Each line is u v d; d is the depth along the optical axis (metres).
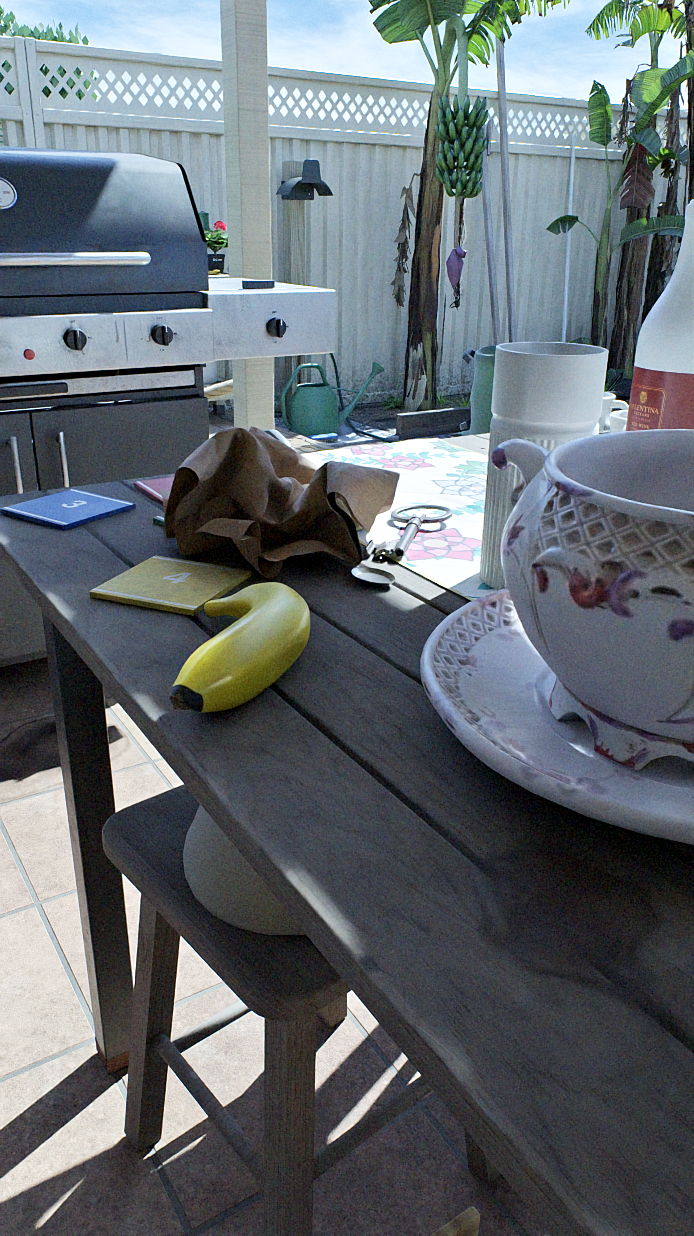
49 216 1.781
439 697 0.487
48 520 0.852
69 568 0.752
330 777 0.474
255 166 2.429
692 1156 0.284
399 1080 1.174
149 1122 1.065
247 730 0.517
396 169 5.426
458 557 0.785
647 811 0.393
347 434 5.074
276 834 0.429
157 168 1.922
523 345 0.700
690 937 0.371
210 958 0.764
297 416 4.885
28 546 0.801
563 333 6.354
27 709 2.044
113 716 2.023
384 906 0.385
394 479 0.758
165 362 1.923
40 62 4.271
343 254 5.405
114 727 1.977
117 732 1.958
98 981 1.110
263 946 0.763
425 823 0.440
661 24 5.606
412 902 0.388
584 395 0.646
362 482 0.741
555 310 6.405
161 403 2.000
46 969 1.338
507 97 5.611
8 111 4.246
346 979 0.368
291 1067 0.783
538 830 0.435
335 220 5.331
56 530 0.843
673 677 0.410
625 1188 0.274
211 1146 1.085
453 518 0.889
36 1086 1.157
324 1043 1.224
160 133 4.649
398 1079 1.176
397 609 0.682
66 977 1.324
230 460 0.778
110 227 1.835
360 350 5.687
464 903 0.388
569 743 0.488
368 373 5.790
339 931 0.371
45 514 0.869
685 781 0.461
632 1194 0.272
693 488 0.576
